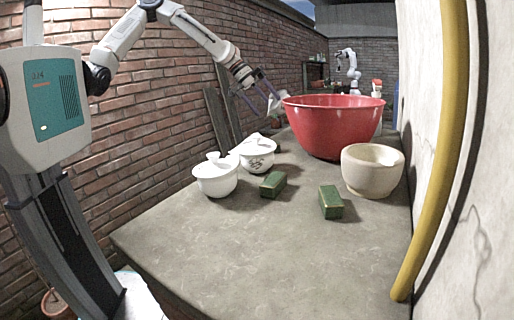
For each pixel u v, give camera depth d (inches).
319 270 9.81
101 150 44.15
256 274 10.00
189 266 10.62
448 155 4.86
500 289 2.04
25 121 12.32
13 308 21.91
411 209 13.53
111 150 46.42
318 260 10.44
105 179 45.62
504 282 2.00
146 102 53.46
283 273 9.92
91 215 42.79
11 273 23.62
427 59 10.83
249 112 95.71
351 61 119.48
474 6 3.45
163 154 60.55
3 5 16.50
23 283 25.63
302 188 17.57
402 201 14.08
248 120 95.89
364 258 10.02
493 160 3.38
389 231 11.52
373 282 8.52
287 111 21.97
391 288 7.96
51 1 25.42
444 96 4.62
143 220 14.66
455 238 4.97
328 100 27.50
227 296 8.83
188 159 69.31
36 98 13.14
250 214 14.87
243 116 92.28
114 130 46.44
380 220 12.61
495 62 3.04
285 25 115.16
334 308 7.70
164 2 26.97
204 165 17.15
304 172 20.27
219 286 9.38
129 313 28.11
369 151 17.48
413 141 16.60
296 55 132.71
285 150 26.25
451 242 5.21
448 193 5.17
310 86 152.68
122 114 47.93
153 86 54.26
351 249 10.79
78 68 19.09
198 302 8.50
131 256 11.22
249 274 10.03
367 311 7.21
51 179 21.01
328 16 224.32
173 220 14.63
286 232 12.81
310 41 153.02
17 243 26.06
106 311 25.93
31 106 12.72
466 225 4.40
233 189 17.26
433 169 5.44
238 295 8.87
